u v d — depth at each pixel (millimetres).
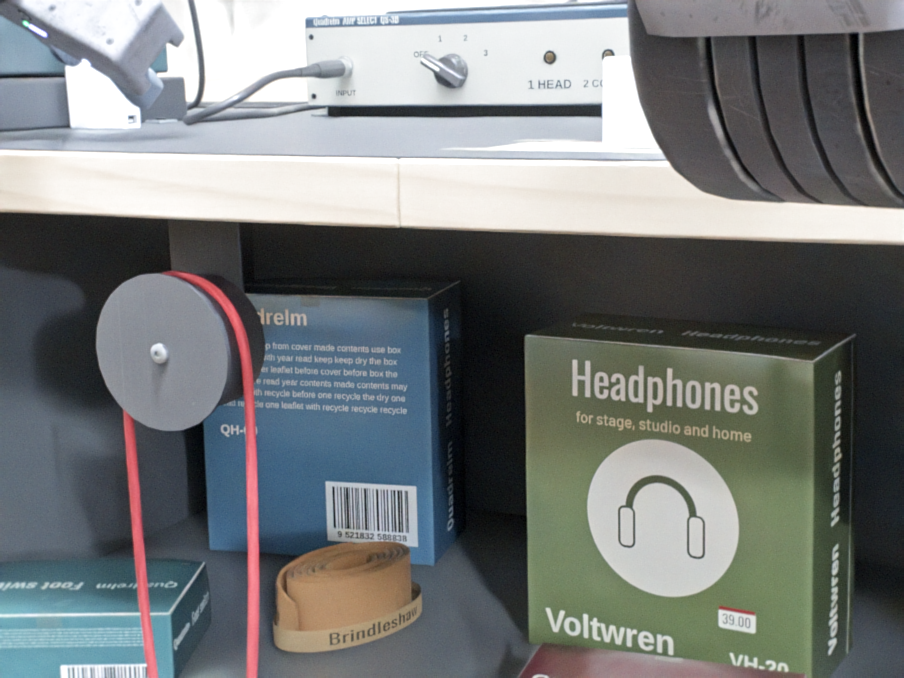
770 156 344
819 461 915
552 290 1267
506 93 1040
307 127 951
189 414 734
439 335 1183
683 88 344
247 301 753
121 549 1253
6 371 1123
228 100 973
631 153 635
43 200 745
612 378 963
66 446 1187
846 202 354
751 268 1185
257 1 1394
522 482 1313
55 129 962
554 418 990
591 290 1250
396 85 1078
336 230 1354
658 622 977
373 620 1030
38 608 985
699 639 964
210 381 725
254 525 749
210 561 1216
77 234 1182
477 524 1294
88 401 1206
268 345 1194
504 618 1077
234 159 690
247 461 743
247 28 1404
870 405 1162
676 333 986
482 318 1302
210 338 721
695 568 956
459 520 1259
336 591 1019
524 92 1034
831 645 967
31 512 1157
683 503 953
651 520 966
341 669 995
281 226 1381
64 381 1180
